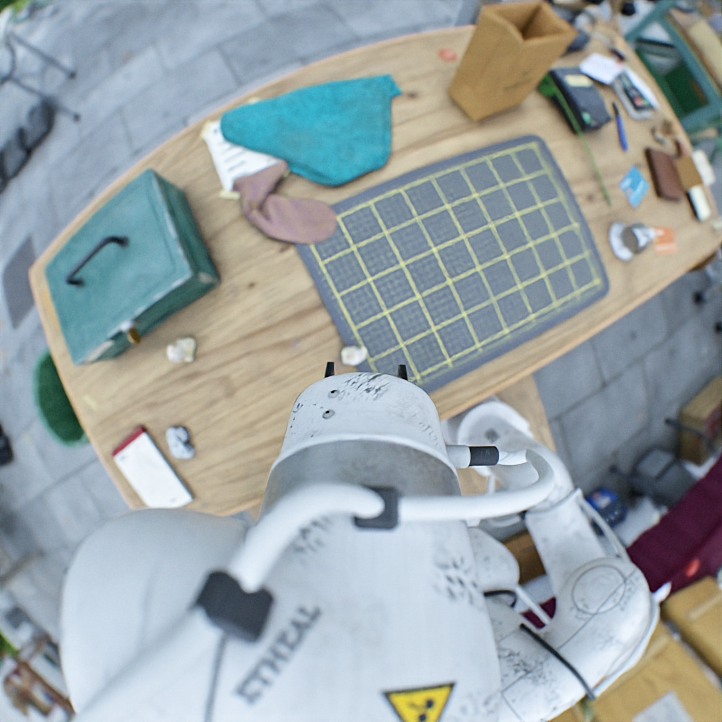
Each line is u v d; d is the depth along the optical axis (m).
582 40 0.311
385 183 0.396
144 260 0.323
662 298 1.159
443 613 0.058
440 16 0.934
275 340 0.430
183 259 0.325
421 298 0.421
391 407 0.128
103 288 0.326
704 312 1.169
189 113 1.008
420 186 0.398
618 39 0.311
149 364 0.432
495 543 0.276
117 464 0.457
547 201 0.400
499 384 0.444
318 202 0.399
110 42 0.867
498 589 0.234
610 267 0.419
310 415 0.129
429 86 0.374
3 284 1.077
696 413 1.131
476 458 0.133
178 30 0.902
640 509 1.339
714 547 0.554
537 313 0.426
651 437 1.267
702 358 1.210
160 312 0.380
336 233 0.406
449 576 0.067
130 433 0.448
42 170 0.992
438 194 0.399
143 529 0.054
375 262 0.413
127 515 0.058
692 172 0.343
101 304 0.329
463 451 0.134
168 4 0.846
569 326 0.433
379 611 0.055
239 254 0.411
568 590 0.173
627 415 1.242
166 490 0.454
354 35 0.960
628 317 1.171
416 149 0.392
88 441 0.571
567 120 0.375
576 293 0.421
